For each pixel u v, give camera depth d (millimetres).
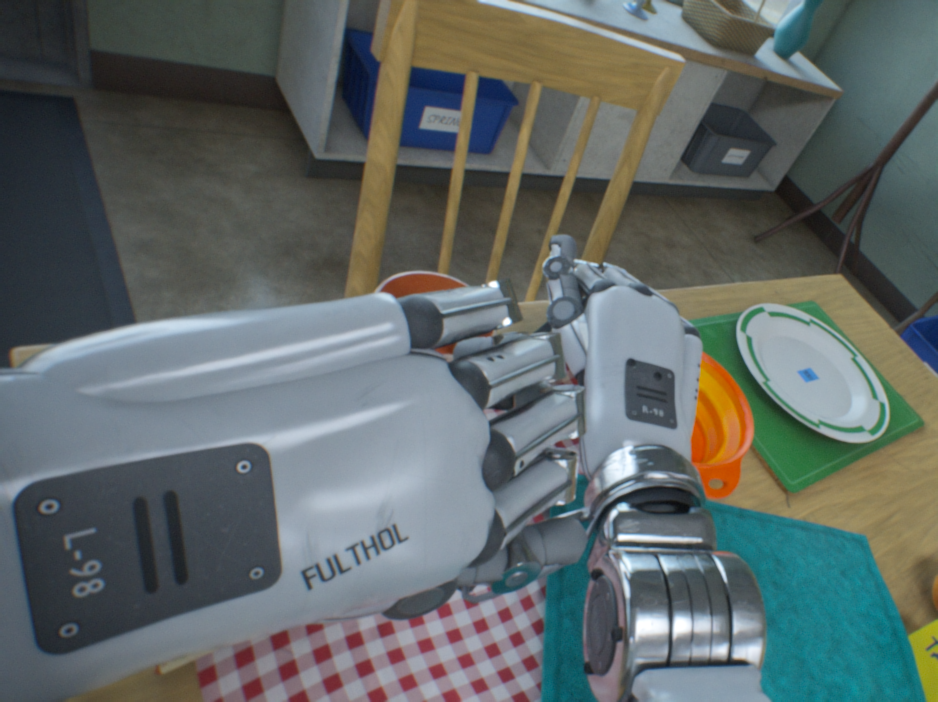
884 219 2837
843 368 765
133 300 1237
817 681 463
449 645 368
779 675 451
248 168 1619
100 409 129
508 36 709
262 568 144
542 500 221
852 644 502
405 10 620
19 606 117
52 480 119
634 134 894
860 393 740
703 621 274
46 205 1282
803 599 510
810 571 534
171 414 136
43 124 1412
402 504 164
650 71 839
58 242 1241
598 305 395
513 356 210
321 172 1705
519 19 702
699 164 2596
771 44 2624
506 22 695
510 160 2023
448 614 380
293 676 324
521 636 391
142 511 128
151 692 296
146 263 1304
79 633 123
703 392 587
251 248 1453
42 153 1360
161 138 1550
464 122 740
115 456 127
